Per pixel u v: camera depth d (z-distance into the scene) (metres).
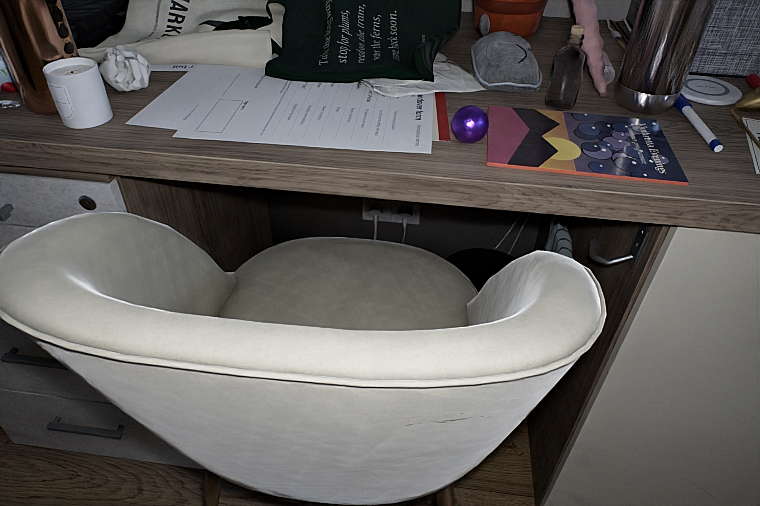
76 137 0.617
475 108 0.602
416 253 0.941
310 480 0.546
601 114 0.694
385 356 0.348
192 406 0.407
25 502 1.065
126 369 0.368
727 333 0.681
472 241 1.400
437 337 0.362
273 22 0.854
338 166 0.580
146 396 0.408
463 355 0.351
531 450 1.155
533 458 1.130
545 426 1.056
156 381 0.376
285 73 0.741
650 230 0.649
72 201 0.682
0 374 0.966
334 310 0.828
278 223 1.445
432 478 0.550
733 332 0.679
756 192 0.558
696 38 0.630
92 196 0.673
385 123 0.655
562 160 0.591
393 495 0.596
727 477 0.880
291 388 0.357
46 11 0.598
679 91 0.677
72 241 0.496
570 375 0.922
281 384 0.354
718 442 0.825
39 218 0.708
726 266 0.617
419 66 0.733
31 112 0.663
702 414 0.788
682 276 0.634
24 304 0.382
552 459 0.983
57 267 0.434
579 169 0.577
